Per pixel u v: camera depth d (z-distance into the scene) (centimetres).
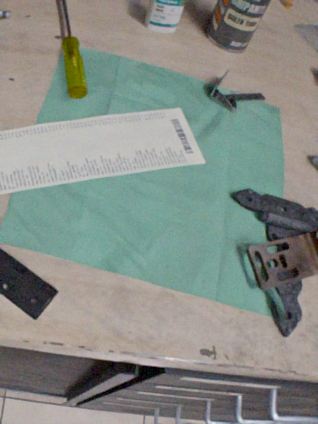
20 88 47.0
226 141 45.4
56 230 41.4
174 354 38.1
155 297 39.7
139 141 44.8
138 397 68.0
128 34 50.6
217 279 40.2
